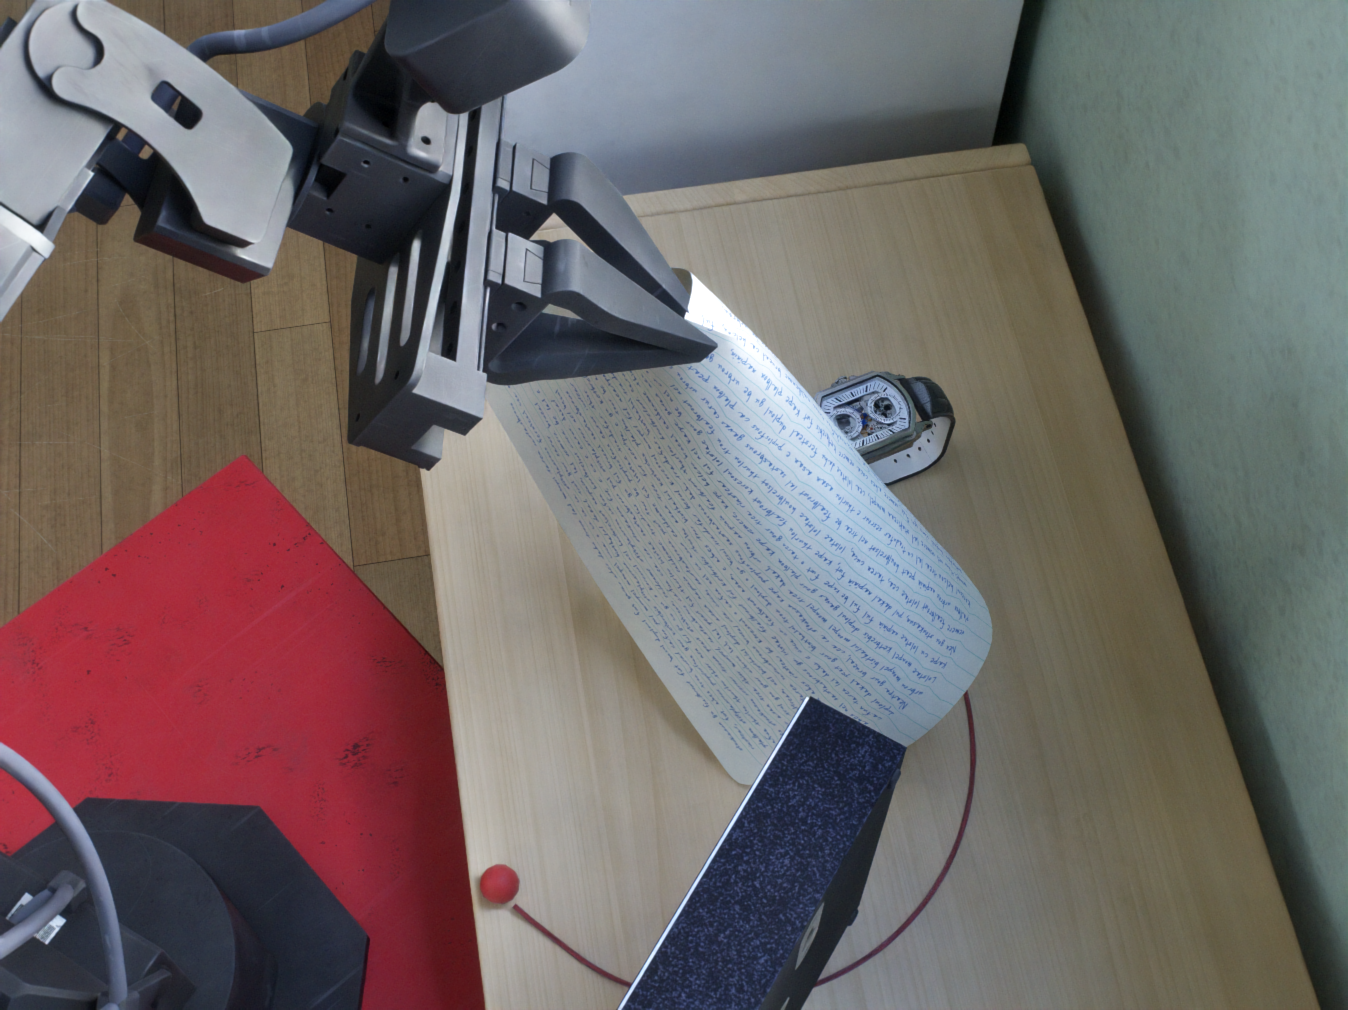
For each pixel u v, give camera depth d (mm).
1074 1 906
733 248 926
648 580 723
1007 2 925
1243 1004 737
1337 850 743
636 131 964
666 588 716
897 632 679
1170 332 845
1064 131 953
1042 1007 737
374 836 866
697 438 623
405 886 853
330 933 833
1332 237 667
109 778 880
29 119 462
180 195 489
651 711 801
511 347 559
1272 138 705
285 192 503
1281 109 693
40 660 911
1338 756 729
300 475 1845
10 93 460
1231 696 837
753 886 577
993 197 942
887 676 692
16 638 917
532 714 800
